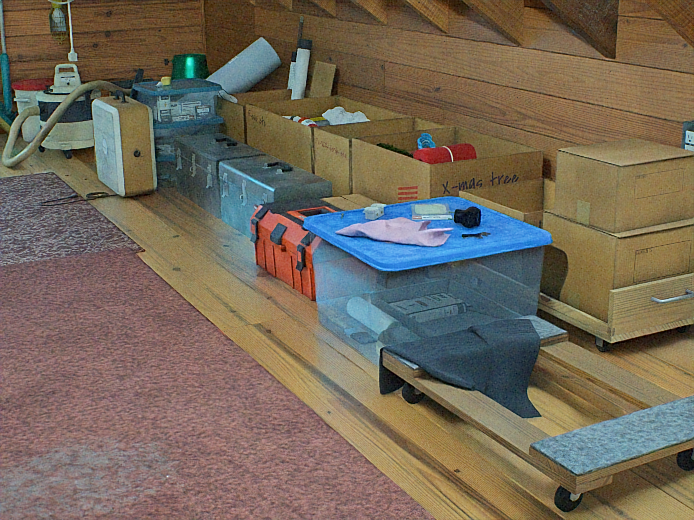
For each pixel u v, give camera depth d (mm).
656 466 2195
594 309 2759
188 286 3341
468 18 3842
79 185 4681
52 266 3522
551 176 3551
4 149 5074
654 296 2708
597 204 2700
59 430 2374
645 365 2698
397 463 2224
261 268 3507
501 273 3115
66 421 2418
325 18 4863
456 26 3918
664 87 3023
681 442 2038
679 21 2652
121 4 6029
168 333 2938
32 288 3321
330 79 4768
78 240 3829
